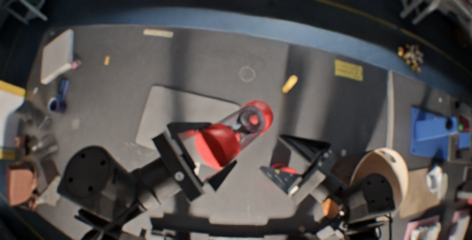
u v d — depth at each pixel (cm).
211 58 80.2
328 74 77.9
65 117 77.8
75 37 85.8
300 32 174.2
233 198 70.6
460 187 64.0
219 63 79.7
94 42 84.3
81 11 190.5
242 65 79.3
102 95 79.0
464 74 164.5
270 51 80.1
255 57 79.8
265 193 70.6
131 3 186.9
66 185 13.4
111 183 14.9
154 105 76.9
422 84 76.3
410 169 69.5
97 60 82.2
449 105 52.6
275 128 74.7
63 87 79.8
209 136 30.4
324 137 73.6
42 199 59.1
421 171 68.5
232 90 77.6
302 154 30.7
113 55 82.3
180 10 181.8
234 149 31.1
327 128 74.1
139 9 184.6
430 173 63.9
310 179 29.9
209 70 79.3
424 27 176.7
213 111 75.9
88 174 14.5
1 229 112.3
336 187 29.5
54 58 79.8
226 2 181.9
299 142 33.1
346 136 73.3
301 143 33.0
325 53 79.6
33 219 145.3
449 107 52.5
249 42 81.1
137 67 80.6
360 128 73.7
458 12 107.3
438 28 177.4
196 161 72.8
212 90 77.8
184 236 64.9
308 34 173.7
